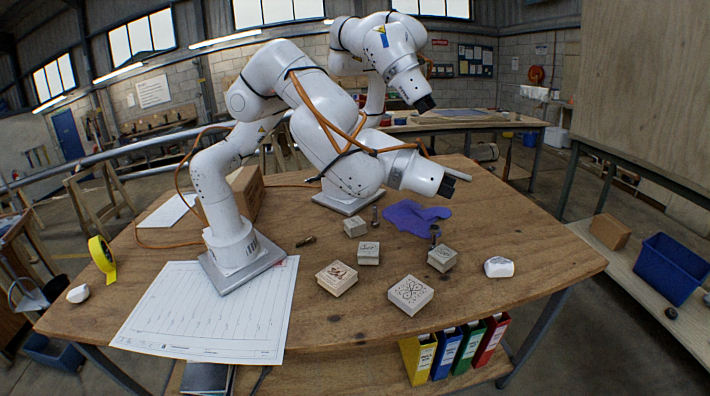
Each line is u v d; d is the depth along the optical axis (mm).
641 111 771
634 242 1224
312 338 401
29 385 576
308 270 564
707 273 607
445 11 4624
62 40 3227
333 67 604
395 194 881
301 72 339
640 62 708
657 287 839
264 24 4292
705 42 384
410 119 2199
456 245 603
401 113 2549
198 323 417
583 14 931
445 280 503
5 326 682
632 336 840
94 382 769
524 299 428
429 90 415
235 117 387
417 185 366
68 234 2224
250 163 4084
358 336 402
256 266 558
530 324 1110
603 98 978
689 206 1397
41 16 2705
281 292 502
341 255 607
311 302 477
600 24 852
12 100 3254
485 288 467
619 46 791
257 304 471
